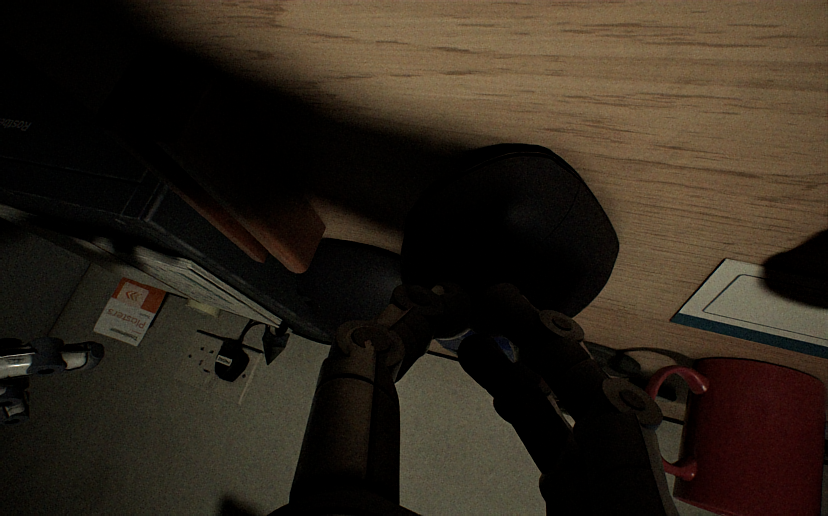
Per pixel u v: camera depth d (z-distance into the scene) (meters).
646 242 0.222
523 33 0.139
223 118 0.217
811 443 0.290
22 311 0.880
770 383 0.302
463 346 0.177
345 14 0.154
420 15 0.145
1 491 0.813
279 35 0.174
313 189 0.293
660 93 0.142
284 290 0.574
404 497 0.635
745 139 0.147
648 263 0.240
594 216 0.191
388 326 0.142
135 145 0.216
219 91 0.210
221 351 0.765
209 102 0.206
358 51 0.168
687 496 0.307
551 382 0.144
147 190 0.404
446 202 0.182
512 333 0.159
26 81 0.542
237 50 0.190
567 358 0.141
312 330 0.674
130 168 0.425
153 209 0.394
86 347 0.299
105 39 0.214
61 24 0.214
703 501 0.296
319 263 0.356
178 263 0.478
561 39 0.136
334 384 0.114
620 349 0.387
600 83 0.146
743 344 0.295
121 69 0.234
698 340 0.314
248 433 0.734
